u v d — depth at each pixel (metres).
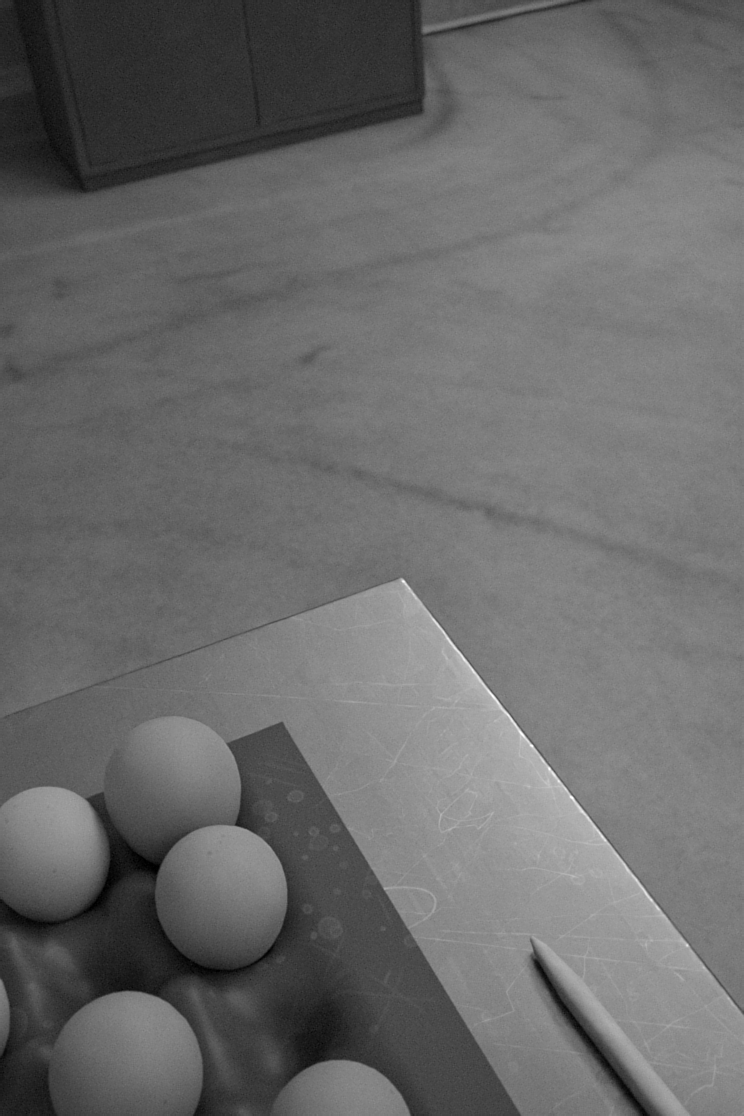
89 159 3.002
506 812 0.502
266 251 2.738
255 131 3.134
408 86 3.238
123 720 0.556
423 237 2.737
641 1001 0.434
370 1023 0.406
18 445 2.211
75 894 0.442
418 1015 0.407
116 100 2.951
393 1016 0.407
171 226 2.872
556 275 2.559
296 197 2.947
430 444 2.124
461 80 3.478
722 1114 0.402
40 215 2.971
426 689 0.557
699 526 1.906
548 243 2.672
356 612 0.600
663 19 3.762
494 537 1.920
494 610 1.792
